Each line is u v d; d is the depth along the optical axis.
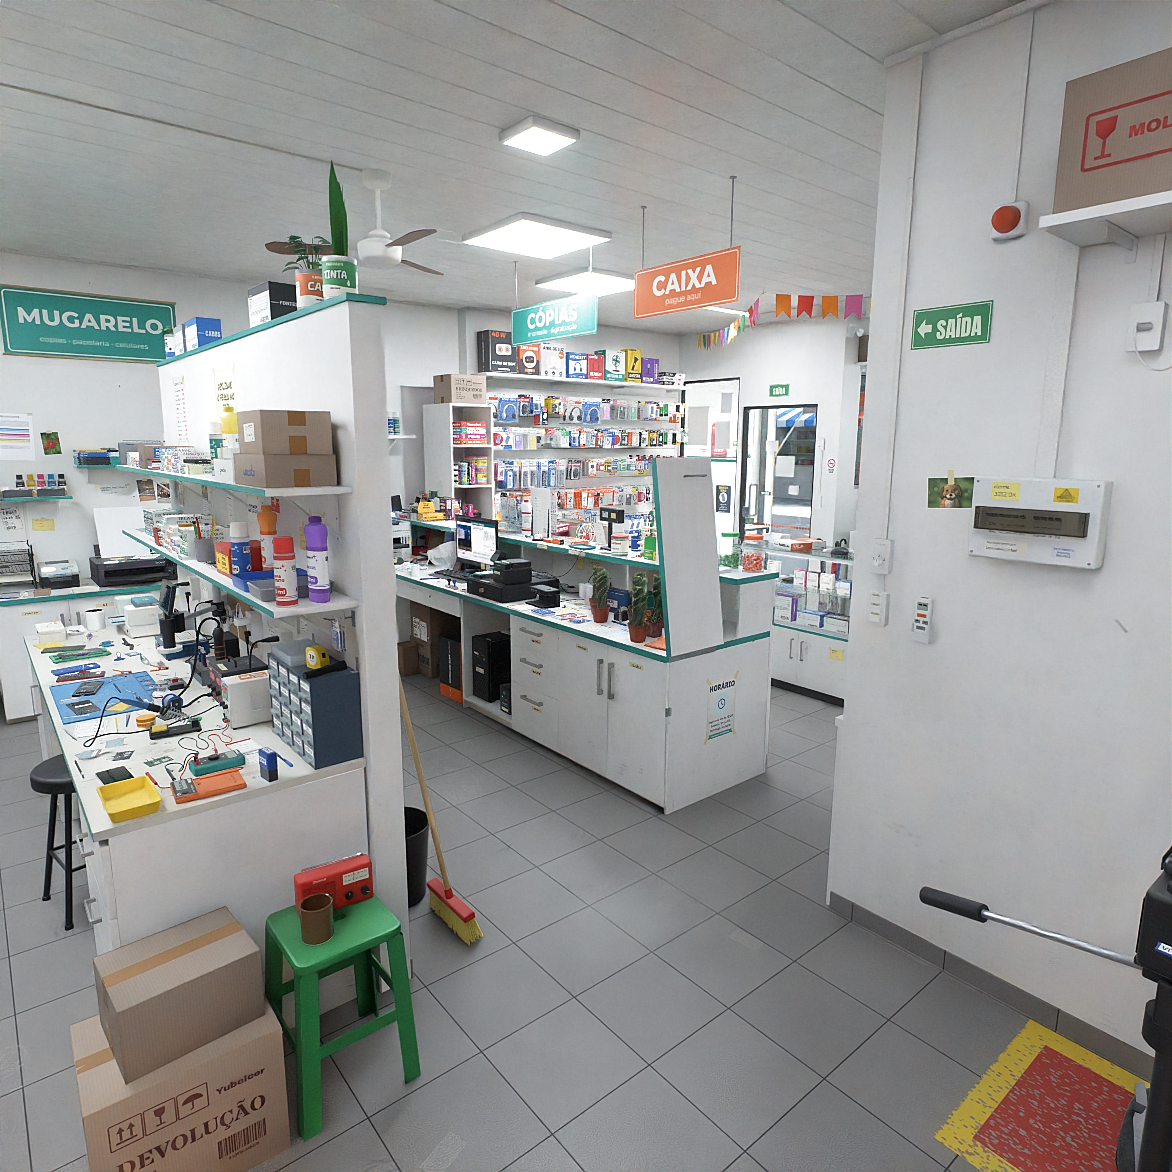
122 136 2.967
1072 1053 2.178
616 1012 2.326
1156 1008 0.724
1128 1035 2.123
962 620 2.354
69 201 3.782
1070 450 2.075
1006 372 2.179
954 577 2.359
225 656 2.846
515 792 3.780
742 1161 1.846
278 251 3.387
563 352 7.114
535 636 4.205
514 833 3.384
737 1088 2.054
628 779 3.716
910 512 2.446
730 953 2.597
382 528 2.186
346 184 3.508
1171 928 0.679
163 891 1.970
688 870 3.100
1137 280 1.919
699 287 3.590
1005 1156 1.862
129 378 5.241
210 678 2.784
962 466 2.303
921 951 2.577
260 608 2.137
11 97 2.633
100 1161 1.605
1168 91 1.631
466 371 6.769
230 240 4.504
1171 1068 0.734
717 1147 1.882
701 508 3.497
